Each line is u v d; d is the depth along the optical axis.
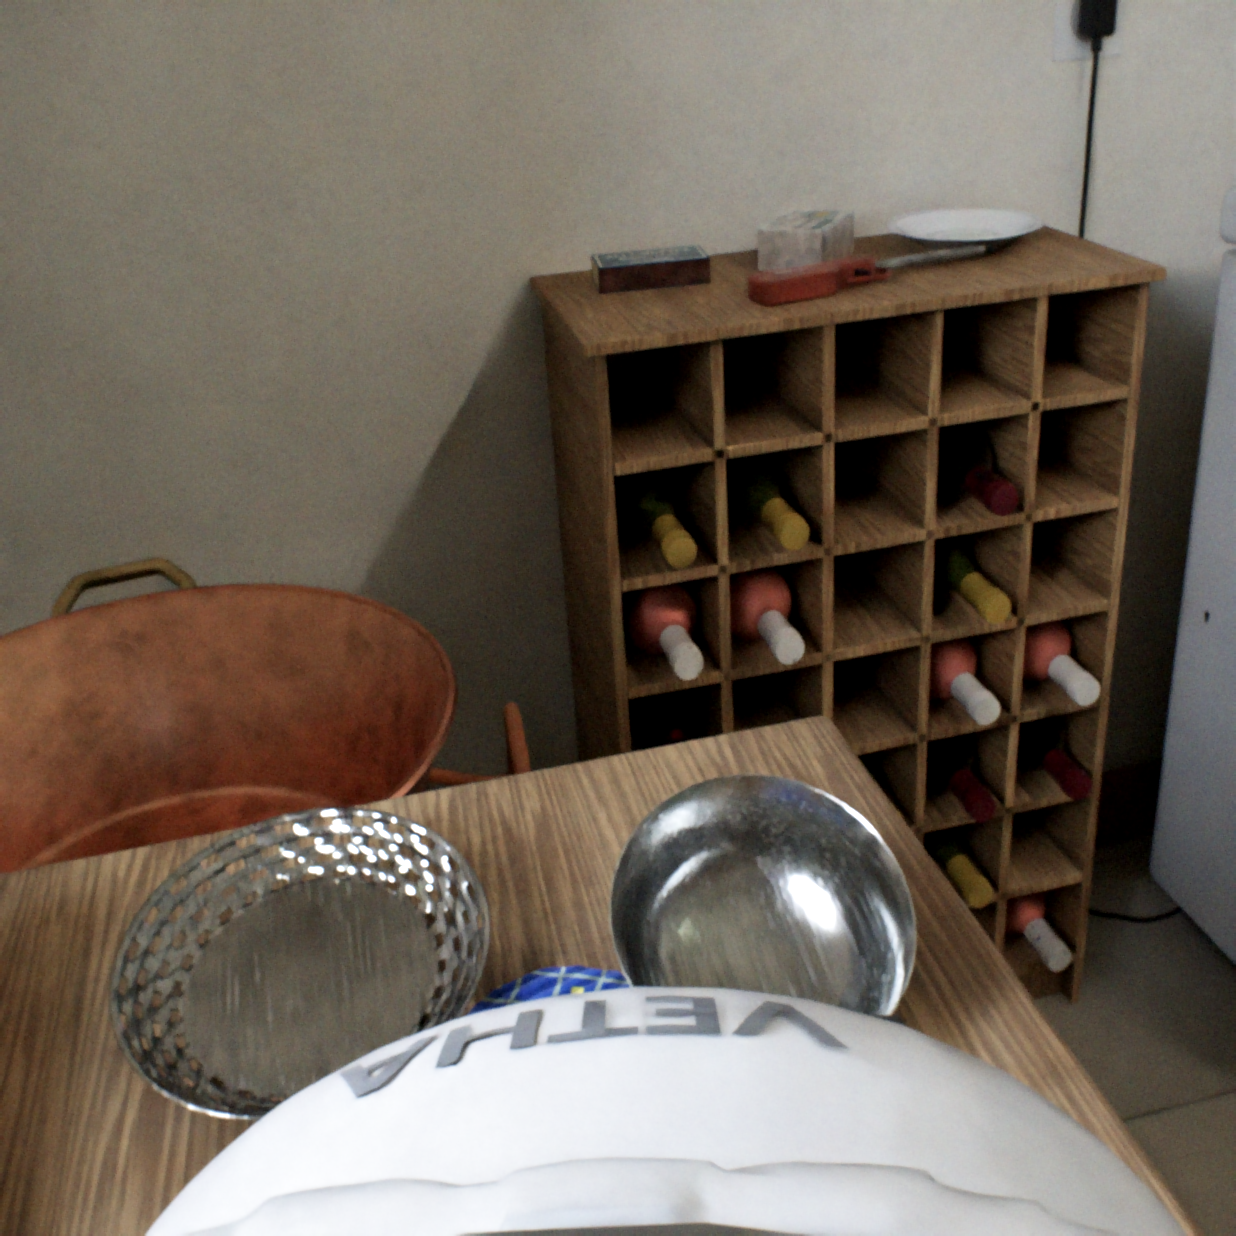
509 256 1.386
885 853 0.374
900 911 0.367
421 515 1.469
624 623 1.349
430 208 1.349
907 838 0.450
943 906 0.418
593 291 1.319
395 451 1.435
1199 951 1.684
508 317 1.410
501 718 1.588
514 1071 0.075
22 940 0.433
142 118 1.256
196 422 1.373
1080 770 1.432
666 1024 0.079
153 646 0.965
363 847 0.431
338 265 1.348
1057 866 1.553
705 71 1.364
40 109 1.233
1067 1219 0.066
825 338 1.214
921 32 1.402
